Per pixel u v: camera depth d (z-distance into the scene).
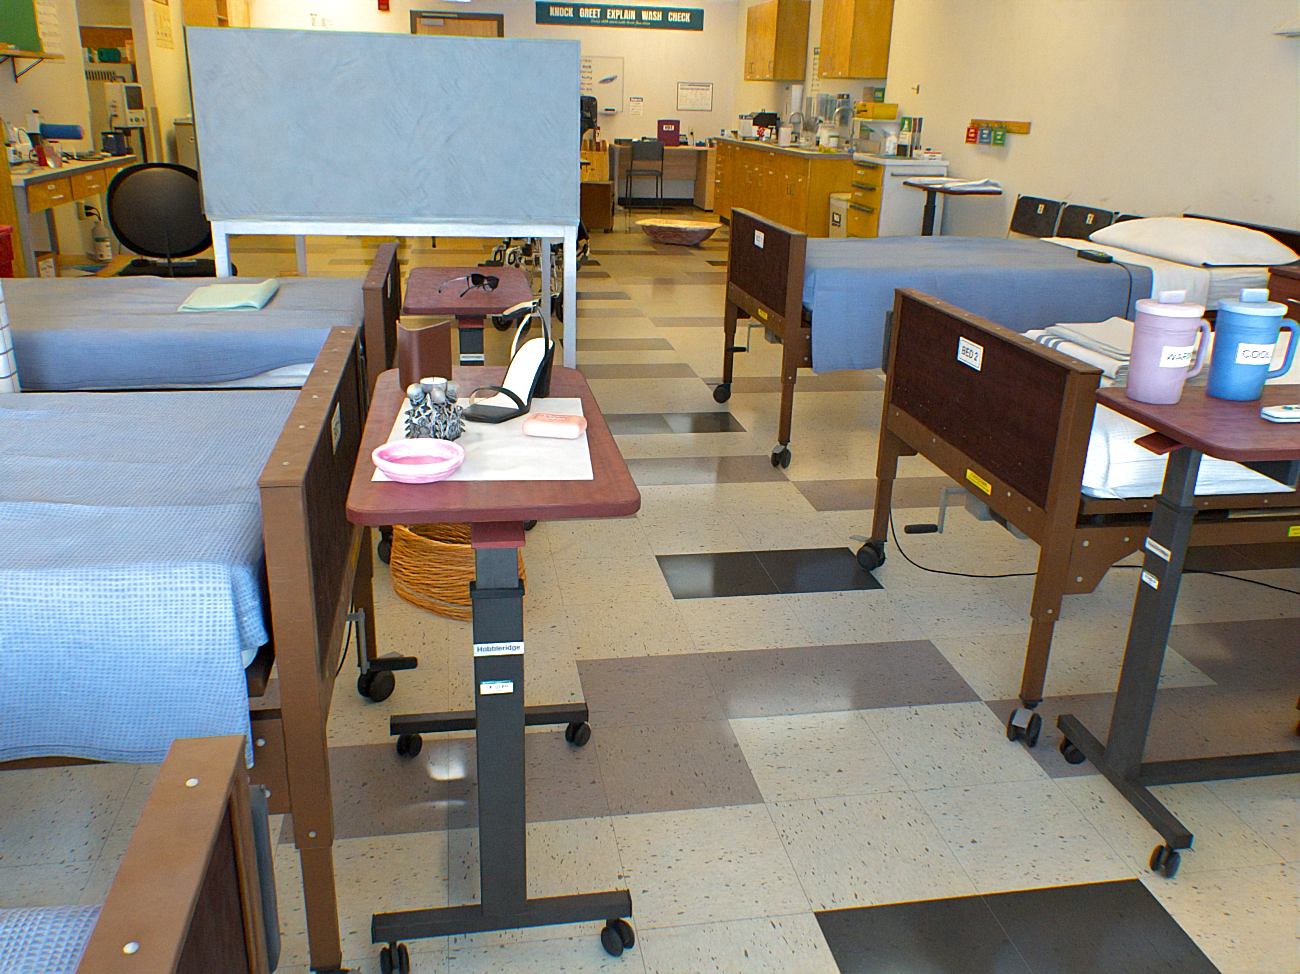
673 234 9.948
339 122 3.719
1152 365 1.888
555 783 2.160
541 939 1.761
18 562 1.343
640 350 5.852
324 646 1.527
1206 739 2.381
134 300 3.219
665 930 1.788
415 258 8.780
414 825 2.024
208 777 0.774
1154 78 5.368
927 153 7.461
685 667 2.614
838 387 5.220
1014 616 2.929
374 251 9.086
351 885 1.867
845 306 3.879
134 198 4.356
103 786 2.107
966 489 2.633
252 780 1.434
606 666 2.607
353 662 2.590
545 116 3.807
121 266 6.376
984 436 2.462
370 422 1.701
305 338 2.895
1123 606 3.008
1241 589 3.139
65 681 1.338
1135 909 1.868
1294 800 2.179
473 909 1.686
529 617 2.839
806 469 4.045
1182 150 5.180
